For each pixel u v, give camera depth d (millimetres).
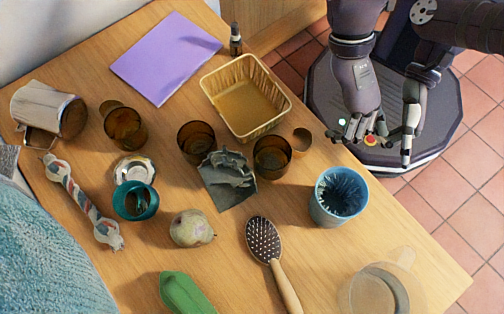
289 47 1864
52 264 323
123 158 812
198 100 885
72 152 840
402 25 1315
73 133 822
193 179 808
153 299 716
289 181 802
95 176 816
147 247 754
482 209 1527
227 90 887
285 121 859
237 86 893
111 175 816
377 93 565
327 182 743
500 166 1598
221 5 1349
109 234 728
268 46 1796
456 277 719
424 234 752
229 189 795
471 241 1479
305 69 1811
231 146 837
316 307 704
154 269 737
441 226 1504
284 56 1844
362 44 509
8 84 942
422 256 736
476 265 1443
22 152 842
